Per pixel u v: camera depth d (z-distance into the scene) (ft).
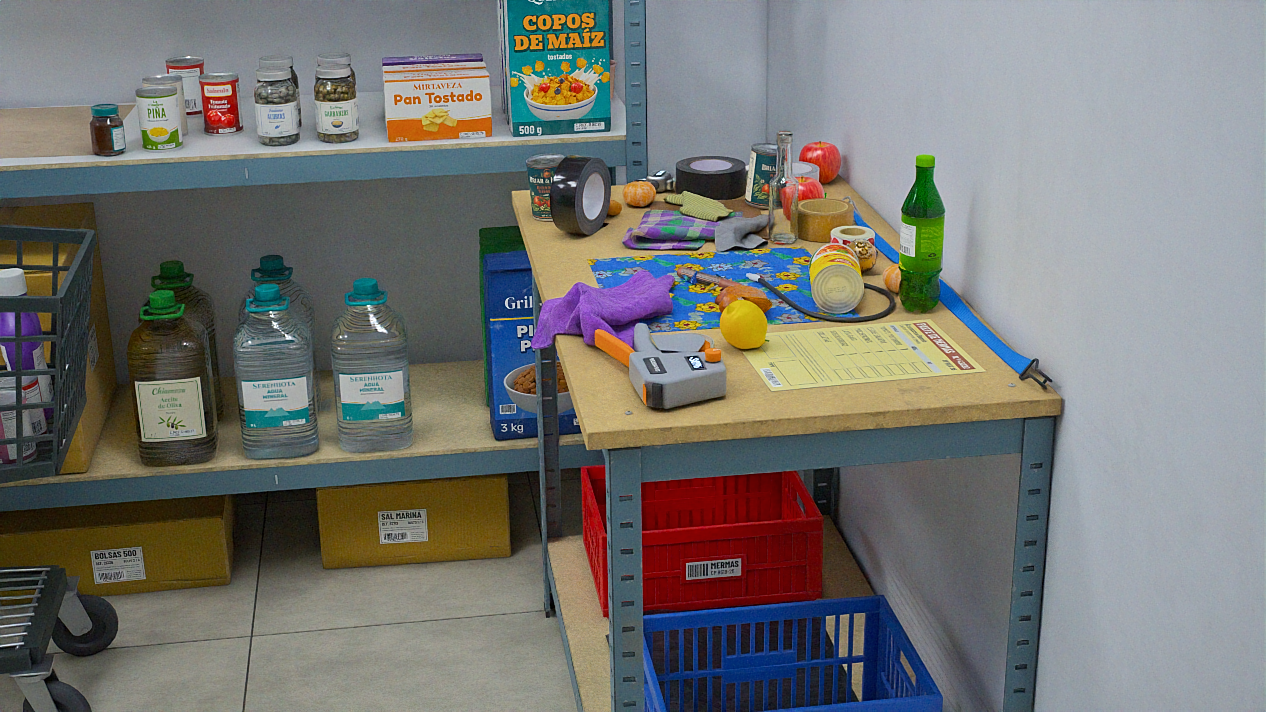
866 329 8.072
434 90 10.597
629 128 10.745
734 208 9.935
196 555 11.582
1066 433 7.305
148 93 10.456
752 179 9.907
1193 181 5.996
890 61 9.471
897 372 7.563
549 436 10.916
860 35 10.027
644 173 10.863
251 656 10.838
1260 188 5.538
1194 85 5.941
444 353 12.932
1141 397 6.538
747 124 12.663
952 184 8.567
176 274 11.517
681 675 8.890
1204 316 5.982
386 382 11.157
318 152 10.526
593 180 9.581
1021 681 7.842
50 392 9.972
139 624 11.229
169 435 11.060
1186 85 6.000
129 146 10.667
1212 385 5.957
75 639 10.800
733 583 10.182
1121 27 6.494
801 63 11.481
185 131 10.906
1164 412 6.348
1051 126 7.242
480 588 11.619
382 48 12.065
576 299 8.122
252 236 12.396
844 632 9.991
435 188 12.476
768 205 9.919
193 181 10.467
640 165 10.840
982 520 8.456
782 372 7.580
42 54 11.731
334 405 12.077
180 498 11.785
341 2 11.912
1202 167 5.923
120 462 11.227
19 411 9.157
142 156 10.432
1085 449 7.112
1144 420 6.525
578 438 11.490
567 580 10.617
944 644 9.205
